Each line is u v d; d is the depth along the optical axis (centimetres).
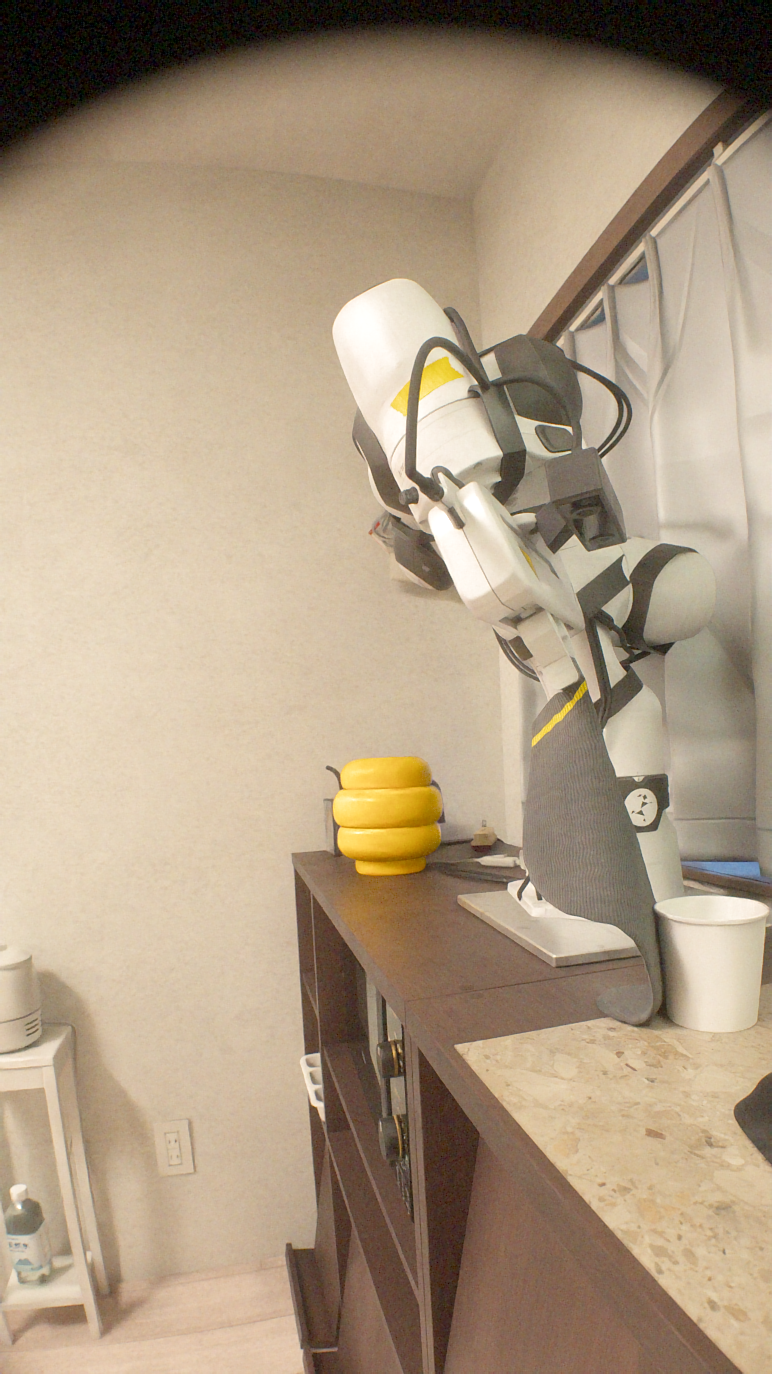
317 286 133.5
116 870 125.8
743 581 80.3
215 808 130.8
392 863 101.7
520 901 73.4
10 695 119.6
